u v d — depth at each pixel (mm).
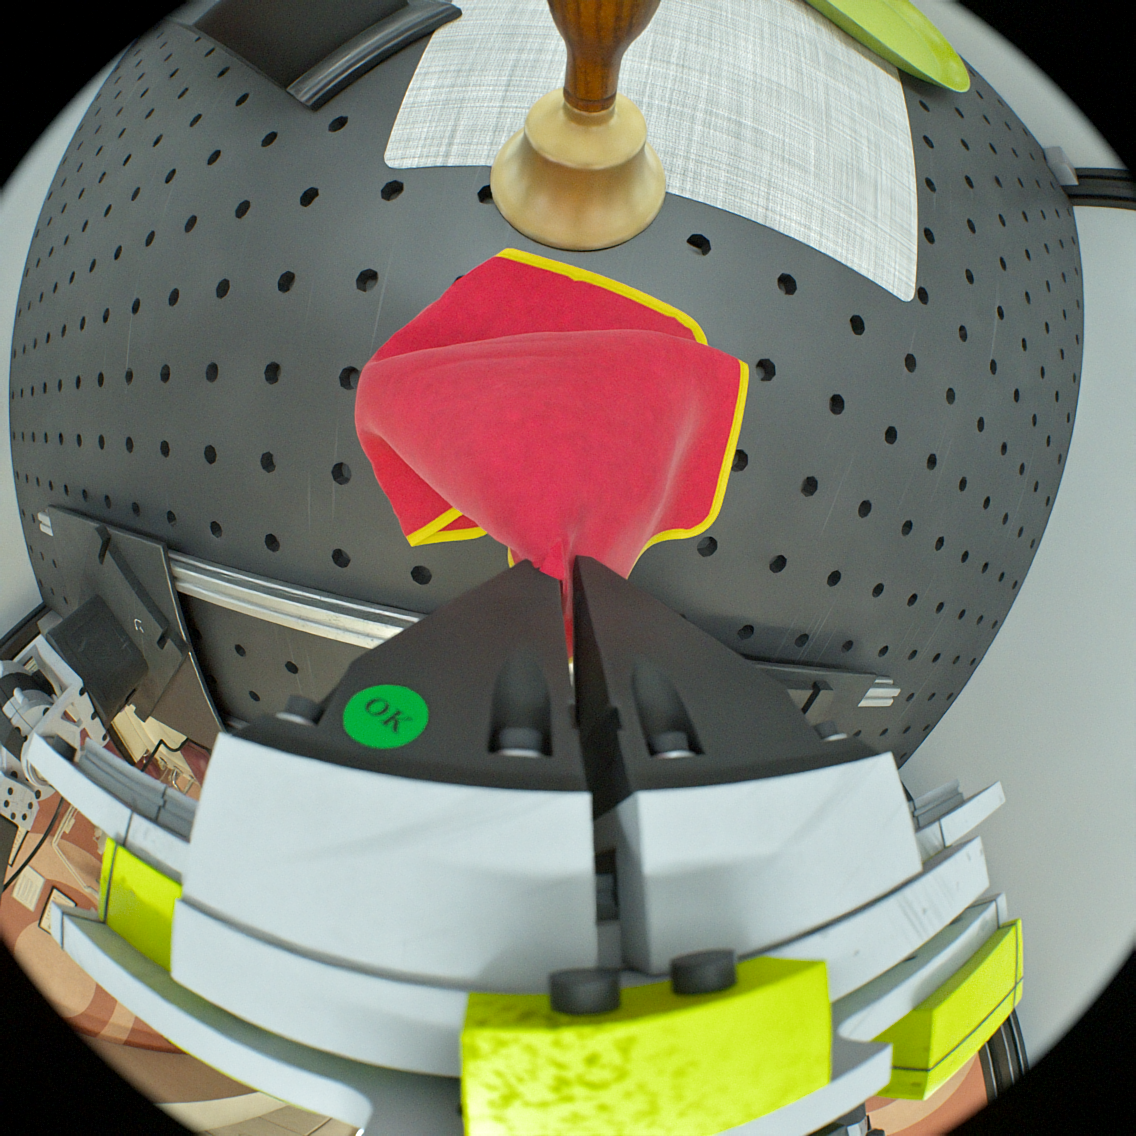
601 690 58
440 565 213
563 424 104
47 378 106
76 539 155
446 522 197
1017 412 173
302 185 112
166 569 176
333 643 234
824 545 219
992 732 252
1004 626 271
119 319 116
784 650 253
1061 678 178
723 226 140
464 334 158
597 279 153
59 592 201
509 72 92
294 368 160
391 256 141
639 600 80
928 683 295
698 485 197
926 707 315
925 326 155
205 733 246
